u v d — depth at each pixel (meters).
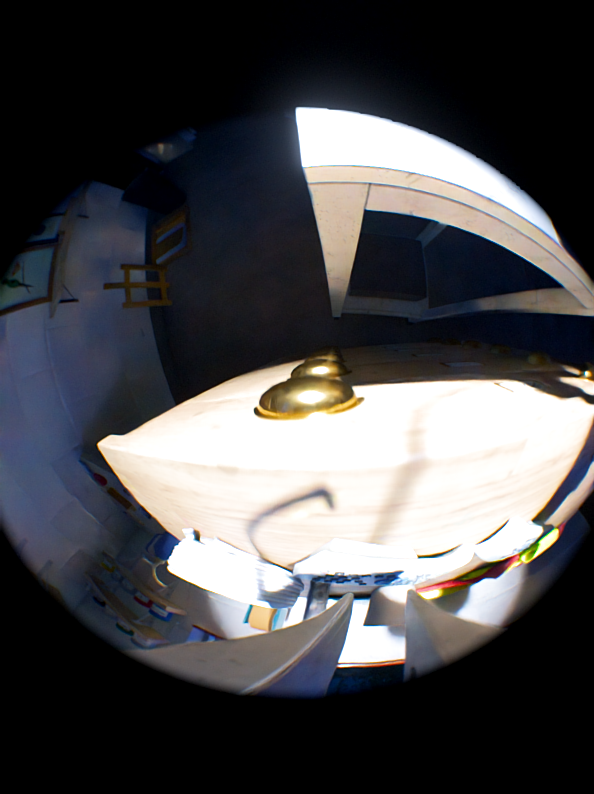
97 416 0.569
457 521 0.074
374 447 0.074
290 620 0.262
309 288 0.783
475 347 0.377
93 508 0.420
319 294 0.788
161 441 0.117
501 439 0.050
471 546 0.081
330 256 0.158
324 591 0.142
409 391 0.154
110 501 0.524
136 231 0.528
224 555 0.125
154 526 0.418
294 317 0.860
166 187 0.332
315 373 0.259
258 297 0.844
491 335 0.634
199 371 1.095
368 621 0.112
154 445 0.112
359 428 0.110
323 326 0.853
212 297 0.879
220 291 0.858
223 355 1.018
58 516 0.231
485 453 0.053
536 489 0.051
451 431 0.069
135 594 0.226
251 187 0.503
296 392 0.144
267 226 0.648
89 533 0.337
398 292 0.465
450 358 0.277
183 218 0.617
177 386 1.139
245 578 0.108
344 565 0.069
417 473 0.064
